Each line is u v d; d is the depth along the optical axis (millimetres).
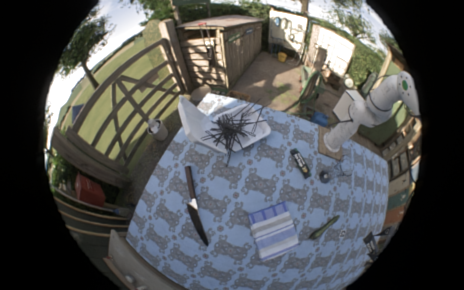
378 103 156
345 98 1321
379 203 220
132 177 1343
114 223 625
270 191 438
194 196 427
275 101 1939
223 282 214
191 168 512
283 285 164
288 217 357
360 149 467
